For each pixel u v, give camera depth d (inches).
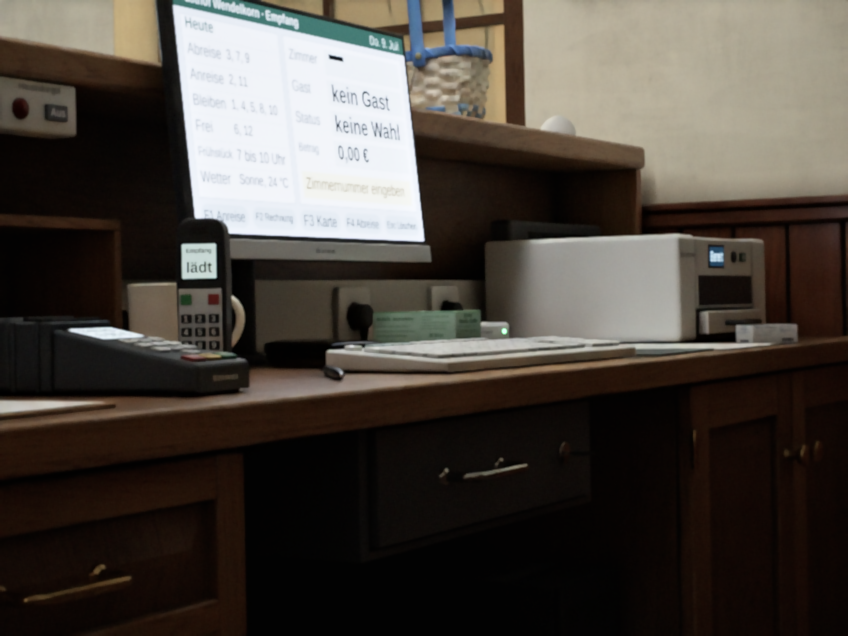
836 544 104.90
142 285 65.85
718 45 117.78
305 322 90.06
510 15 136.54
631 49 121.08
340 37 82.51
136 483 47.43
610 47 121.90
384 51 85.99
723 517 87.85
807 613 99.37
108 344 54.44
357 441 58.15
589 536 86.66
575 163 112.37
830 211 112.79
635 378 75.87
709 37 118.10
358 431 58.14
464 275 109.44
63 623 45.40
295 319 89.26
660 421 84.58
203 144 72.01
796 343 97.58
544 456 69.80
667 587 84.55
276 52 77.58
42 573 44.37
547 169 117.14
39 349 55.42
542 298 103.11
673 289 98.80
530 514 69.33
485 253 105.09
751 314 107.42
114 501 46.62
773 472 95.45
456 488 63.37
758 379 92.49
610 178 119.01
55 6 148.58
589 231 115.09
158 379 53.65
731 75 117.34
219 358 55.11
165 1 71.07
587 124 122.93
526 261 103.62
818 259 113.74
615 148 113.98
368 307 93.07
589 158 110.46
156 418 46.97
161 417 47.16
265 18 77.14
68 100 67.71
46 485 44.31
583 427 73.11
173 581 49.22
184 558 49.40
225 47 74.20
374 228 83.15
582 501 73.67
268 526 60.11
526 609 80.75
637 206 118.09
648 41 120.41
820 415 103.08
